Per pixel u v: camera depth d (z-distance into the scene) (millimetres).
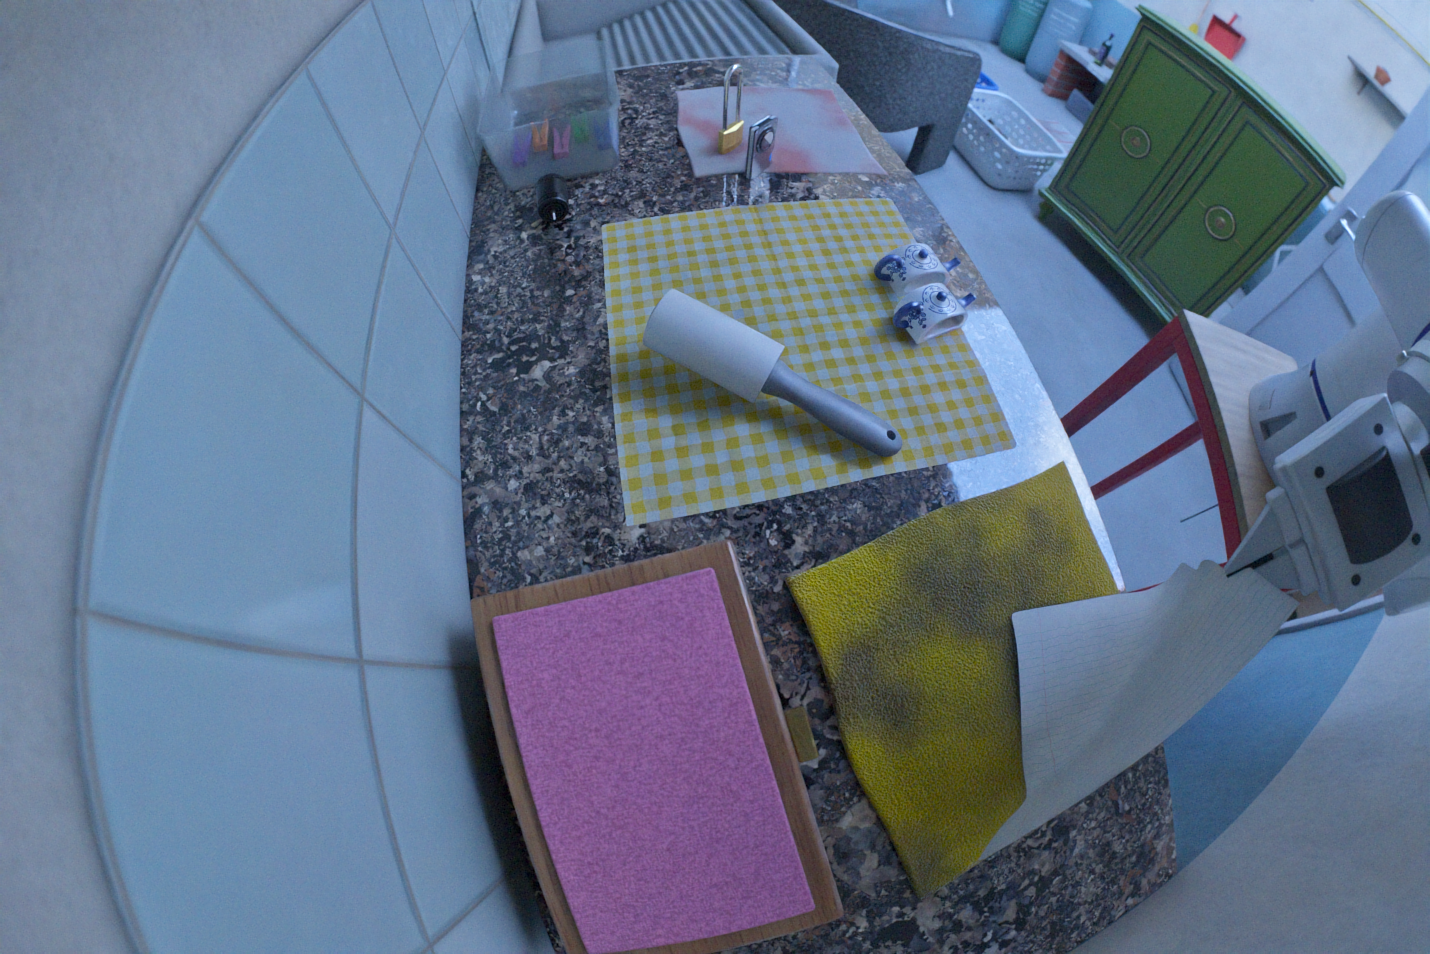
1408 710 152
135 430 89
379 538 244
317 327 207
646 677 255
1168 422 1498
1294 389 378
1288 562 162
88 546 64
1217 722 488
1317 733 275
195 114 102
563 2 975
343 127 222
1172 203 1252
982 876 278
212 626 110
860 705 330
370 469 249
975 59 1394
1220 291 1243
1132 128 1220
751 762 239
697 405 422
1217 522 1346
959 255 509
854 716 328
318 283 209
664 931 198
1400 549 95
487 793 273
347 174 234
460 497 378
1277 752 311
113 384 81
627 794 230
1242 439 432
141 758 61
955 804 301
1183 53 852
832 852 292
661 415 417
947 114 1626
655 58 928
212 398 129
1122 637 342
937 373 442
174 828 60
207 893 58
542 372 432
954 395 435
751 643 269
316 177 199
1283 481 165
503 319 454
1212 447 461
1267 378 440
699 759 239
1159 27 858
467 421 412
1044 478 402
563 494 390
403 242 322
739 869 215
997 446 417
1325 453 136
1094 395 730
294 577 164
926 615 358
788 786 239
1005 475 408
